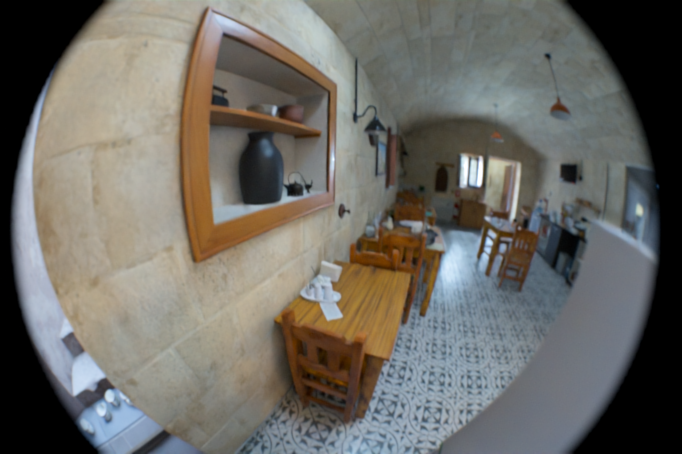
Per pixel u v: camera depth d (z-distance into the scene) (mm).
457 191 5046
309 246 1096
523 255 2111
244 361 681
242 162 731
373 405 993
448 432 678
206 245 492
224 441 482
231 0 287
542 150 3038
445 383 1073
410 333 1649
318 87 925
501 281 2158
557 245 2296
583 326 86
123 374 209
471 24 819
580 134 1285
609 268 62
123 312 263
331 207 1290
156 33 169
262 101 850
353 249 1357
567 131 1611
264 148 733
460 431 265
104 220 226
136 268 310
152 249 353
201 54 313
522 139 3546
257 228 683
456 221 5280
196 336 476
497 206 5826
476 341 1409
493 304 1872
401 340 1575
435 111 3601
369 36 1036
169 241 399
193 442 330
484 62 1431
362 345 588
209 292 531
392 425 826
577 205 1978
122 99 190
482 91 2323
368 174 2004
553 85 1031
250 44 441
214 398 504
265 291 793
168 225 392
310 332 689
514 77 1484
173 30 206
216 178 724
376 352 664
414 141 5164
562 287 1789
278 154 779
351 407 754
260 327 776
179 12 179
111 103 167
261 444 658
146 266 337
